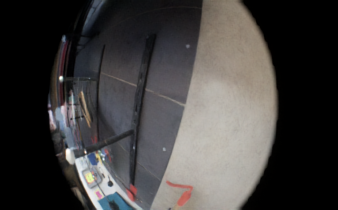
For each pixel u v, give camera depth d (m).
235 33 0.150
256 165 0.127
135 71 0.324
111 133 0.459
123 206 0.391
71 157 0.096
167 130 0.279
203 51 0.209
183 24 0.222
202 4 0.178
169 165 0.290
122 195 0.492
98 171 0.570
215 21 0.174
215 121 0.211
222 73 0.191
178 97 0.254
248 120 0.159
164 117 0.280
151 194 0.356
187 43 0.225
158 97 0.284
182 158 0.264
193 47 0.219
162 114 0.283
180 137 0.263
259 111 0.136
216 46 0.189
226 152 0.195
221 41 0.179
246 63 0.149
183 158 0.263
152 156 0.319
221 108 0.201
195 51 0.217
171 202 0.304
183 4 0.208
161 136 0.291
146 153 0.332
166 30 0.250
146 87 0.304
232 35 0.157
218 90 0.202
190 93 0.239
